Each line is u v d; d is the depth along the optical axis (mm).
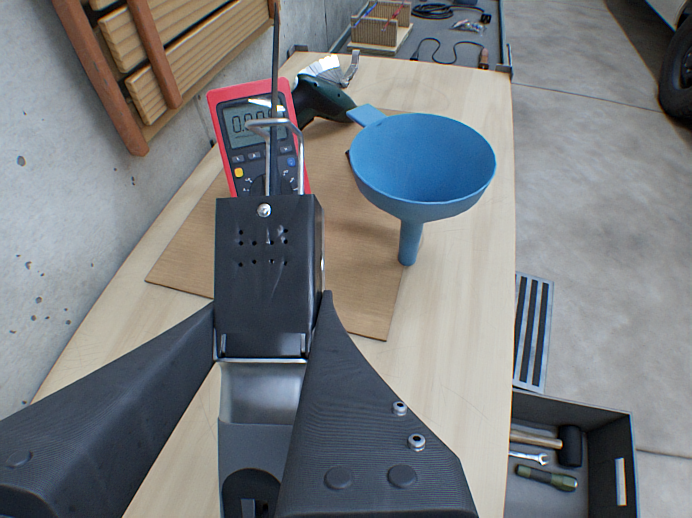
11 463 54
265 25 594
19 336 318
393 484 53
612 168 1902
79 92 331
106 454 67
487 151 305
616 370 1237
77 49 296
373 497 51
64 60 304
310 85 486
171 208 491
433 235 446
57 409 70
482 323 374
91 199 378
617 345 1294
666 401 1155
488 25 1010
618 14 3542
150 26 328
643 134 2106
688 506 952
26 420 66
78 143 346
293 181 386
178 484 290
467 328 371
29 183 302
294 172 383
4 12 236
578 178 1853
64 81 311
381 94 651
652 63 2770
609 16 3475
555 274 1495
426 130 343
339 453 60
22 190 297
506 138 563
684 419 1112
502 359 350
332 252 429
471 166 326
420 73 698
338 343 100
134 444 77
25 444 59
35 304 332
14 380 317
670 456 1047
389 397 75
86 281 393
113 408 73
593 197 1766
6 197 283
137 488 76
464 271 413
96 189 382
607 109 2276
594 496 795
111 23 295
